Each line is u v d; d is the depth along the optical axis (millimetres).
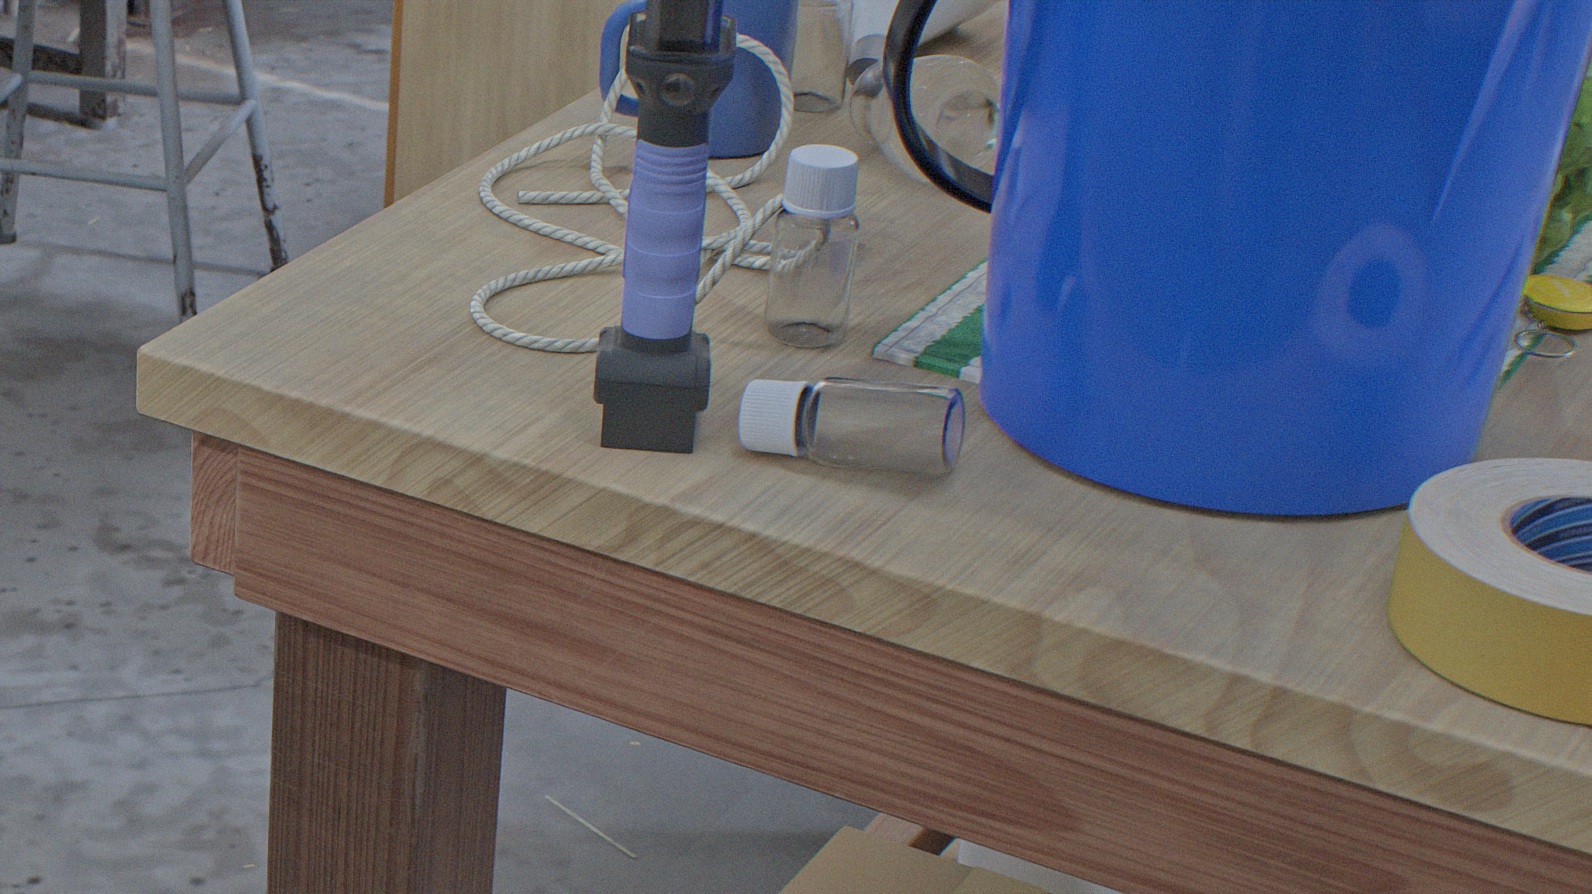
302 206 4093
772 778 2906
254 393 1563
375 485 1544
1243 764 1346
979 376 1536
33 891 2751
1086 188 1406
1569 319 1598
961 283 1652
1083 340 1434
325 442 1549
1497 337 1421
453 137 3197
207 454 1635
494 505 1505
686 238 1459
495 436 1508
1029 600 1369
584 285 1661
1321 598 1370
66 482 3421
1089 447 1452
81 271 3914
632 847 2808
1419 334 1388
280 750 1708
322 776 1697
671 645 1491
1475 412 1438
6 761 2934
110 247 3978
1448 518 1328
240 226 4036
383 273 1676
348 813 1697
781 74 1781
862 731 1449
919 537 1419
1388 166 1343
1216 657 1327
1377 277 1369
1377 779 1301
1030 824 1416
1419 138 1338
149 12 4702
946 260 1688
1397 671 1317
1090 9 1375
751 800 2874
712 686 1487
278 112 4386
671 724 1508
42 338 3743
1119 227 1399
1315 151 1343
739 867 2781
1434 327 1389
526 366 1575
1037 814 1412
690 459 1487
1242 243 1371
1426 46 1317
